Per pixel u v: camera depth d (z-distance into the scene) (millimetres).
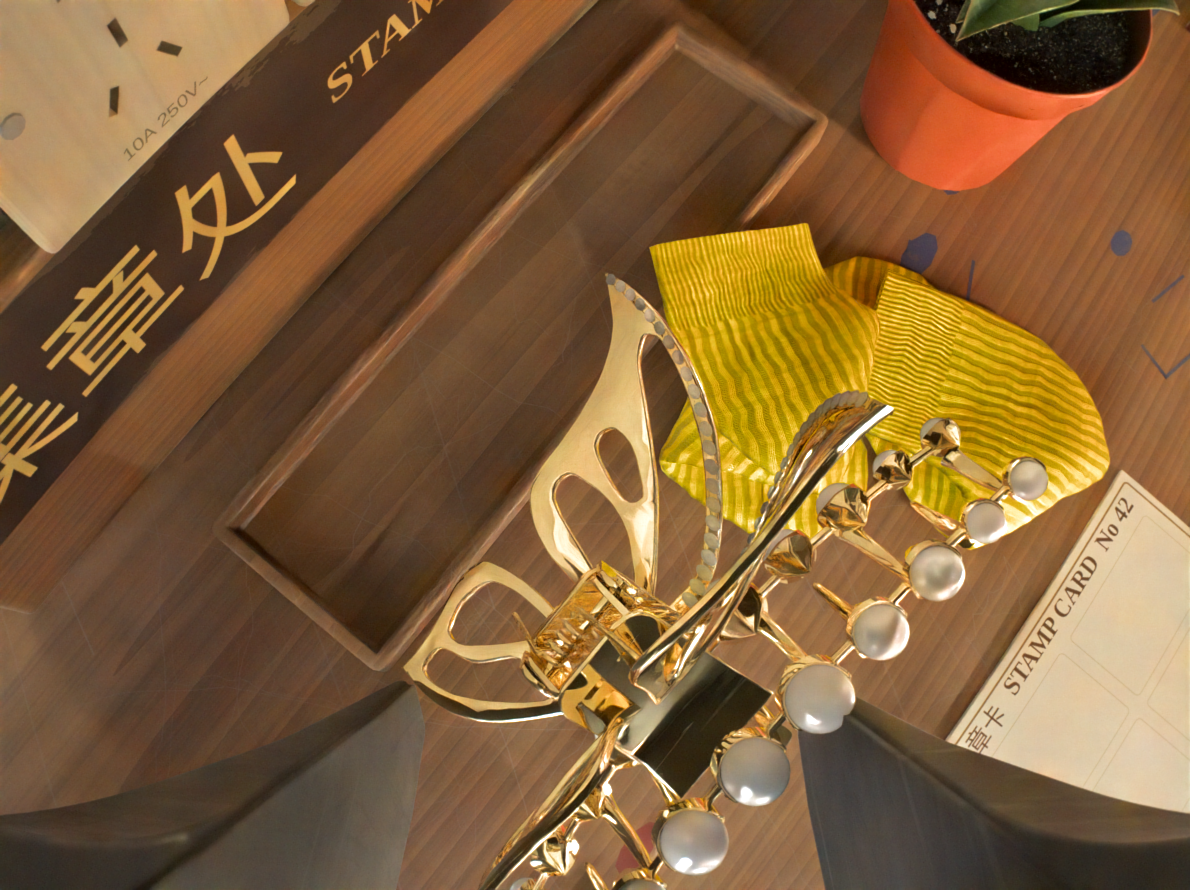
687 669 114
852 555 363
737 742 117
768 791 113
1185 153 420
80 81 194
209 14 215
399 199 390
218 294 318
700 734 118
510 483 359
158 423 338
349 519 353
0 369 244
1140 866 51
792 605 357
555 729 342
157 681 339
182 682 340
